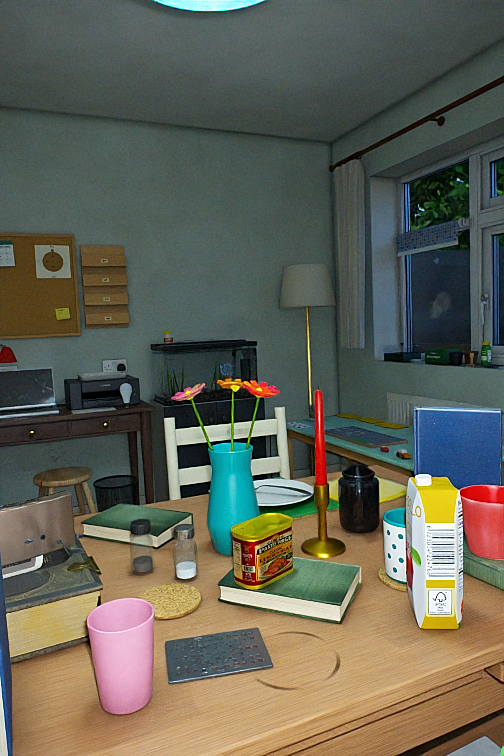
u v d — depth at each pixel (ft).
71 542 2.705
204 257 11.690
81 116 10.512
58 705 1.986
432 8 7.348
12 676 2.167
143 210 11.105
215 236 11.761
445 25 7.793
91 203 10.687
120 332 11.068
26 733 1.850
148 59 8.438
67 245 10.518
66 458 10.789
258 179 12.084
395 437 9.039
